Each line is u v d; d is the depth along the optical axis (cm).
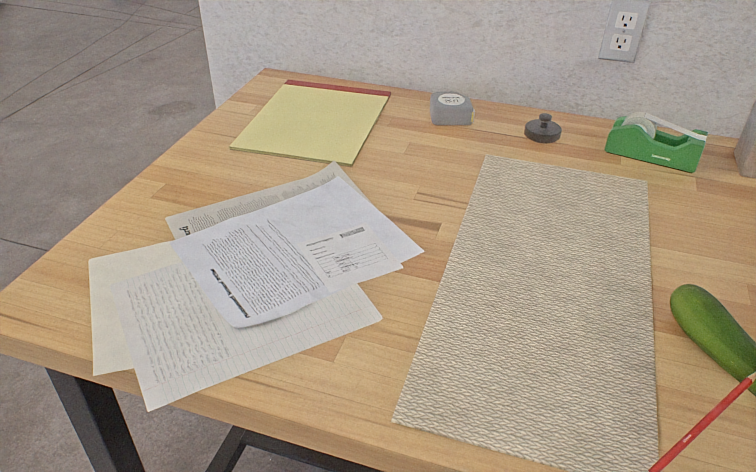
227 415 66.9
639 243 86.2
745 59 110.5
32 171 267.5
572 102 125.0
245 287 78.6
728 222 90.8
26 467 158.0
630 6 107.0
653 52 114.7
